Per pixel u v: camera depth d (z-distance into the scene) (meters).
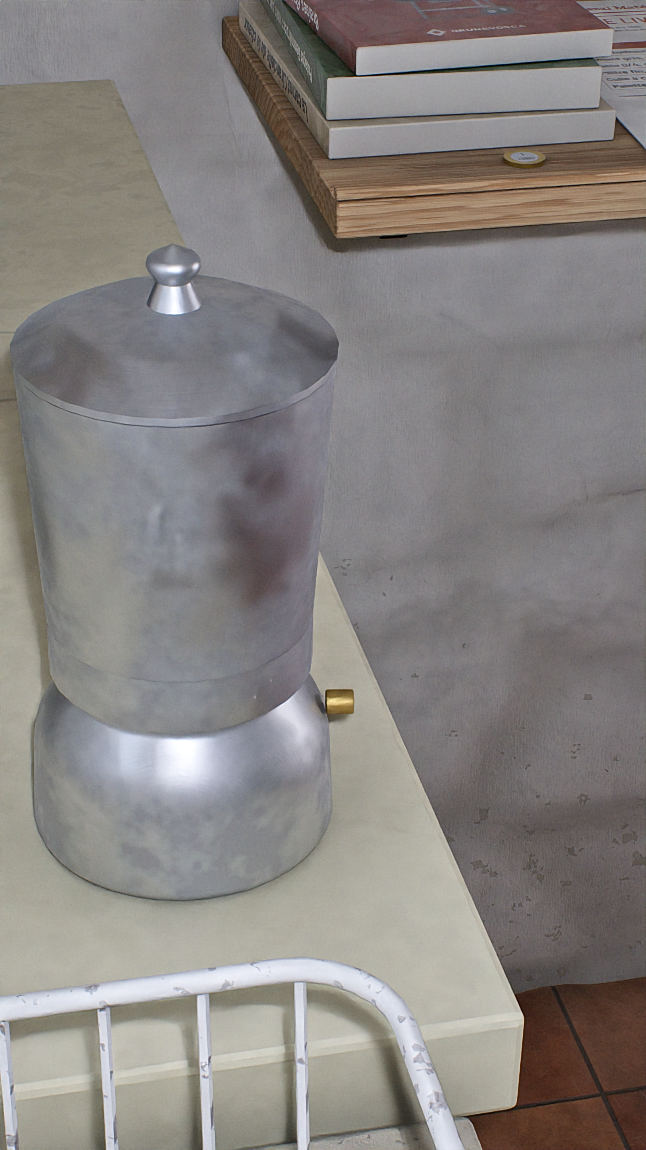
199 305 0.615
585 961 1.934
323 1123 0.634
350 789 0.724
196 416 0.585
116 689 0.641
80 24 1.390
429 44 1.170
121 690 0.641
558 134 1.201
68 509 0.613
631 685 1.775
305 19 1.245
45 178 1.199
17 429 0.941
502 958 1.896
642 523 1.695
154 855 0.661
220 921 0.665
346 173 1.159
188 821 0.655
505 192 1.144
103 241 1.124
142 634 0.627
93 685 0.645
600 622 1.734
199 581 0.616
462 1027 0.628
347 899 0.675
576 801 1.822
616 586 1.718
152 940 0.657
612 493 1.672
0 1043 0.511
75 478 0.605
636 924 1.921
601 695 1.770
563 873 1.869
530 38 1.185
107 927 0.661
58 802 0.672
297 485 0.618
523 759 1.790
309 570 0.646
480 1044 0.632
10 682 0.774
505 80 1.184
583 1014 1.908
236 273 1.505
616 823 1.856
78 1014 0.628
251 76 1.318
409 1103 0.638
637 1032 1.889
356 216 1.131
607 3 1.430
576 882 1.878
